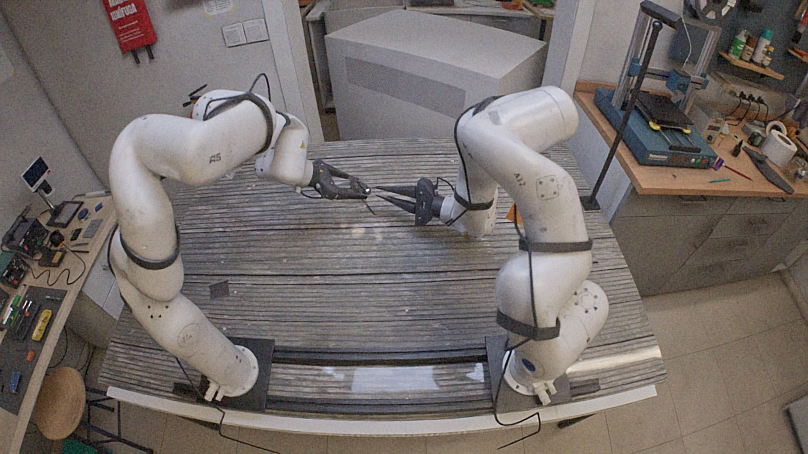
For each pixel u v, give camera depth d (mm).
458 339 793
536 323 390
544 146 445
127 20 938
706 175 921
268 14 1043
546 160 394
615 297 832
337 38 1577
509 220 1028
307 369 753
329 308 860
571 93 1281
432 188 899
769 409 1029
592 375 701
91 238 1004
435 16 1785
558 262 405
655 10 570
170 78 1197
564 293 400
